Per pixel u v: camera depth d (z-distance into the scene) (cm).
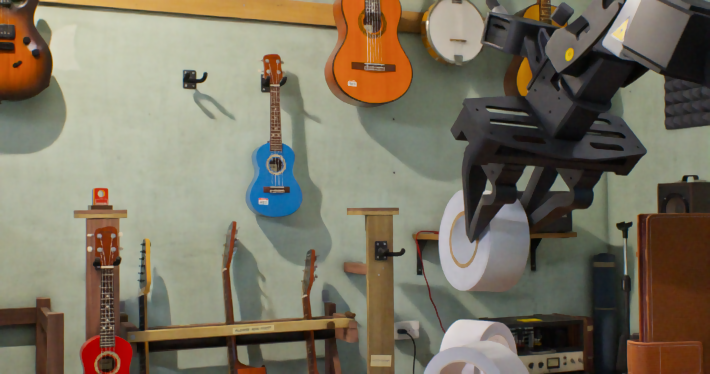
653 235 72.4
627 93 387.2
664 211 337.1
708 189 329.3
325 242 344.5
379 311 318.8
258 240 333.8
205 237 325.8
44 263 303.6
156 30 320.9
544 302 384.1
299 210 340.6
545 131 61.8
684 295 72.7
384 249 319.8
